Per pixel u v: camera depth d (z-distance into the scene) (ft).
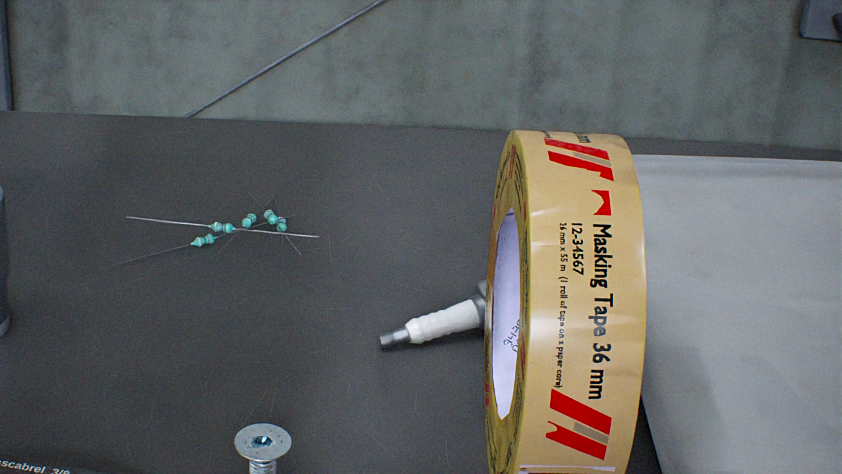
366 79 6.190
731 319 1.991
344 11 5.979
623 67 6.175
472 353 2.022
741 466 1.728
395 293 2.129
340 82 6.152
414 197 2.352
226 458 1.812
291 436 1.854
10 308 2.038
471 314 2.023
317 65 6.151
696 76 6.157
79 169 2.362
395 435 1.869
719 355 1.918
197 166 2.391
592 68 6.170
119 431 1.839
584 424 1.546
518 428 1.564
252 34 6.026
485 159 2.467
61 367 1.937
